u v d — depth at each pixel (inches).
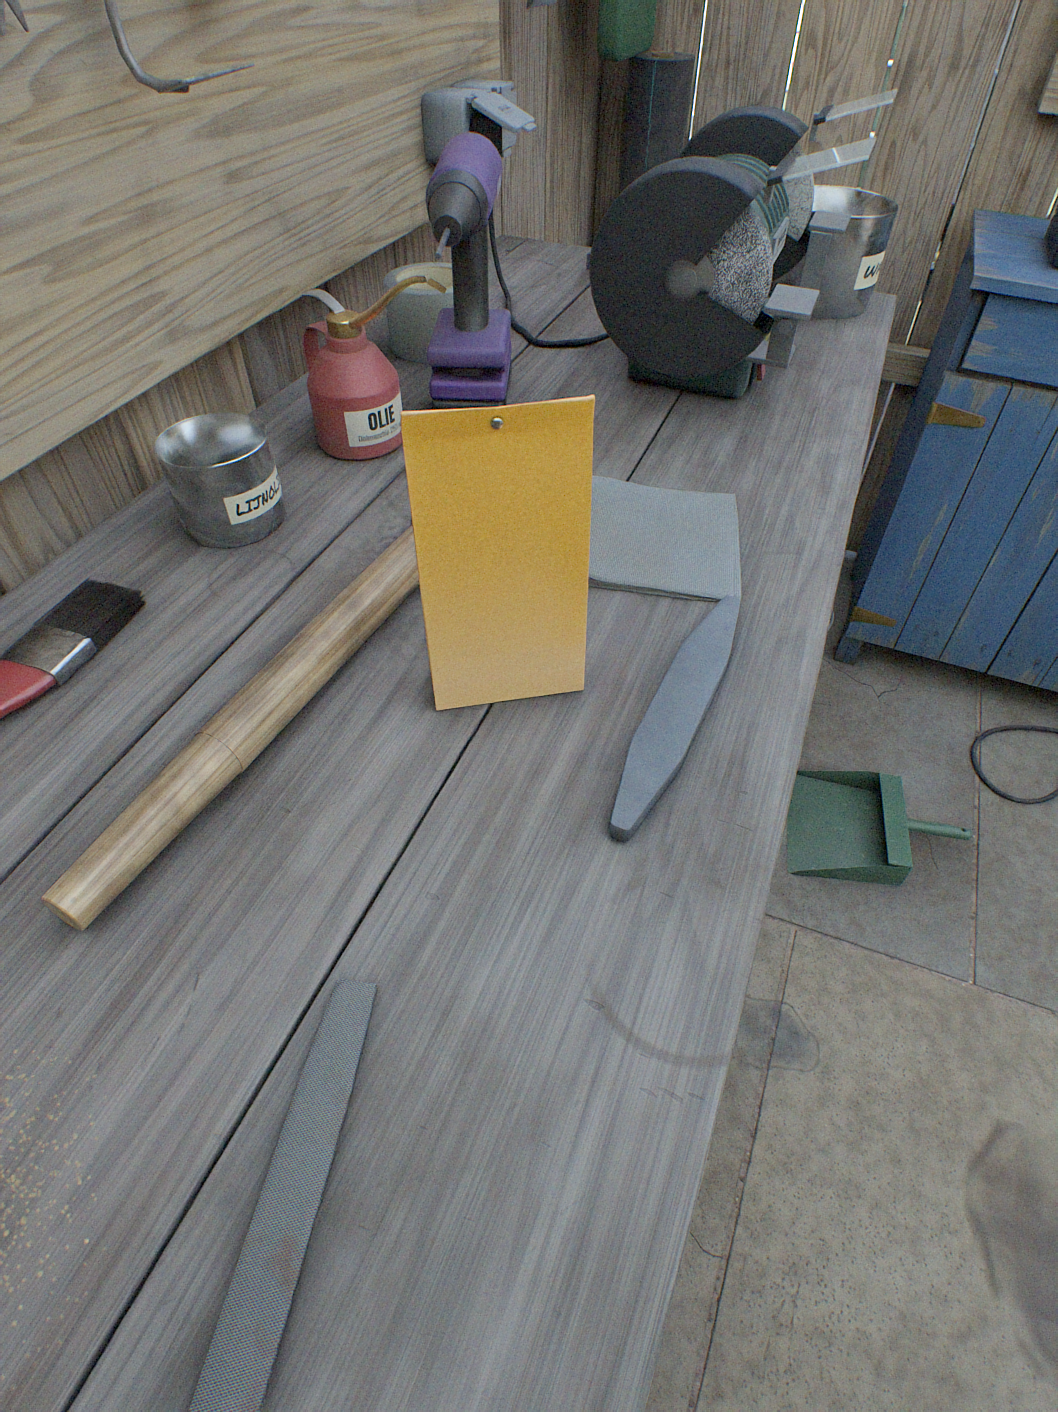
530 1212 12.84
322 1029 14.61
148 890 16.79
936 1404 36.52
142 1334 11.58
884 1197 42.74
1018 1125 45.28
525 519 17.28
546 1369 11.42
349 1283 12.11
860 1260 40.69
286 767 19.15
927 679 70.82
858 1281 40.05
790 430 31.10
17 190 19.90
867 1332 38.54
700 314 28.03
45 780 18.76
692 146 33.37
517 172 51.42
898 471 63.08
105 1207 12.72
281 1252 12.03
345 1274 12.20
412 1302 11.96
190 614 22.98
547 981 15.58
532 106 50.62
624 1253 12.46
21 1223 12.52
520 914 16.58
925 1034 48.98
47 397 22.53
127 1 21.00
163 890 16.80
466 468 16.29
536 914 16.58
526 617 19.02
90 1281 12.01
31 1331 11.53
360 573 24.39
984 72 53.07
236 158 26.38
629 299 28.60
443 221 23.23
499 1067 14.44
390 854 17.52
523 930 16.33
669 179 25.43
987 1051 48.25
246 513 24.55
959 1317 38.93
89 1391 11.07
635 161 59.44
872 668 71.68
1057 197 56.35
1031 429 51.99
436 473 16.25
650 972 15.74
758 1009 50.04
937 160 57.55
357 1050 14.34
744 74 58.37
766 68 57.61
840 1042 48.63
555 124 54.66
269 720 18.88
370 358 27.14
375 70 31.64
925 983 51.29
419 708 20.55
